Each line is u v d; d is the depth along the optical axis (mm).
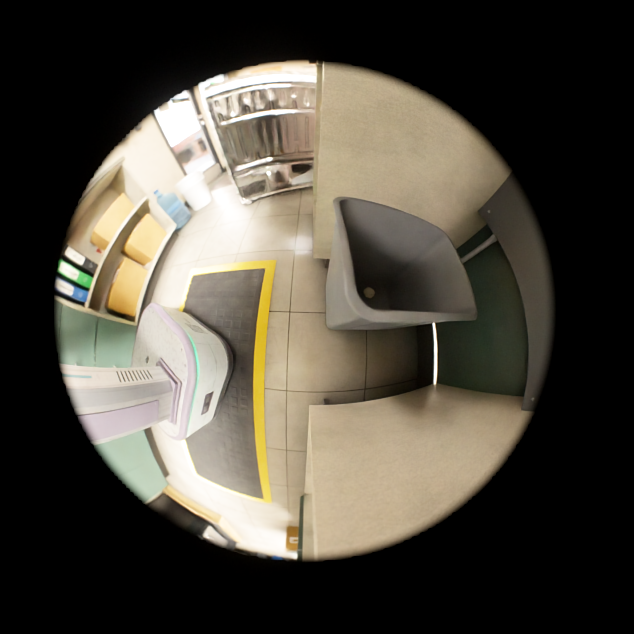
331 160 144
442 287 249
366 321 230
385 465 88
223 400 433
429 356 398
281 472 329
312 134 347
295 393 454
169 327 256
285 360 489
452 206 136
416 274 358
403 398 310
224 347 409
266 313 535
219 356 356
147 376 144
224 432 385
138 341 239
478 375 156
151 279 553
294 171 613
